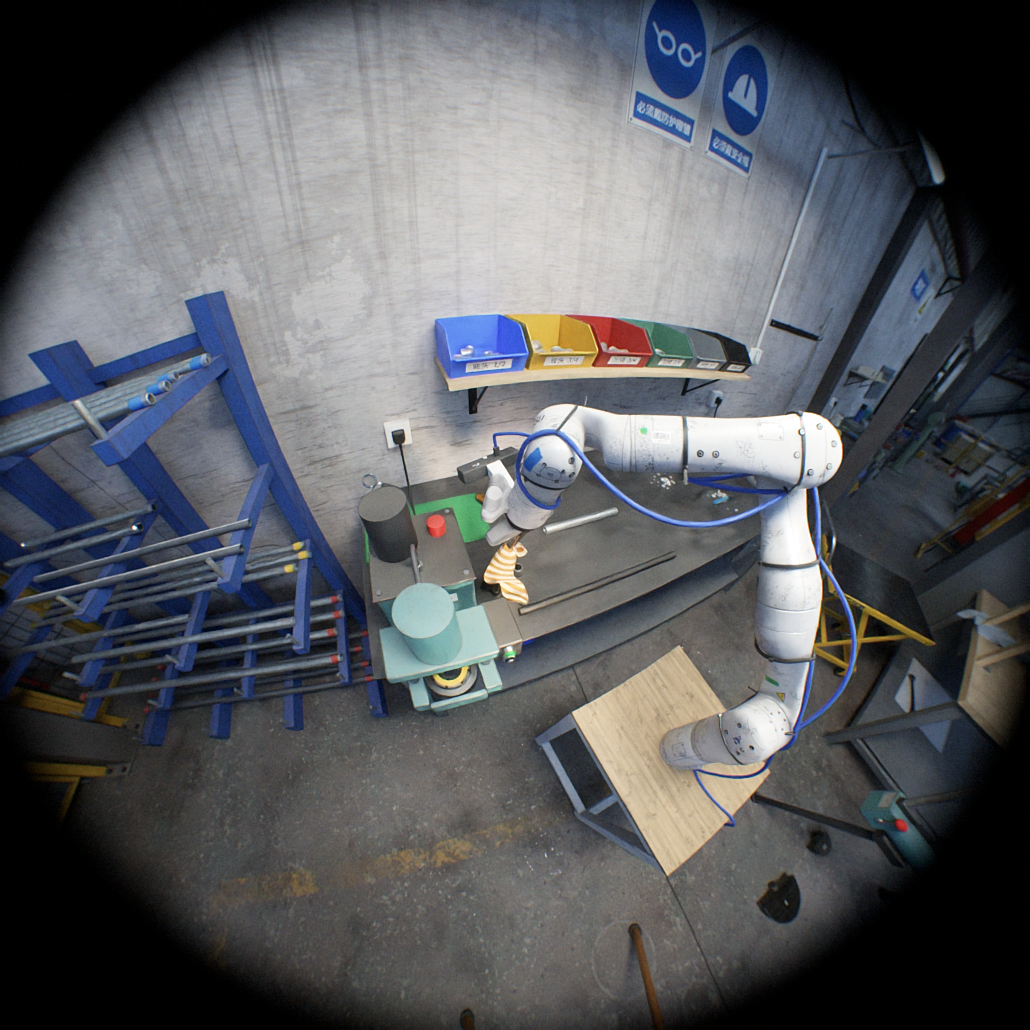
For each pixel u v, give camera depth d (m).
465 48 0.328
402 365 0.870
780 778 0.912
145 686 0.733
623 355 0.828
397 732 1.184
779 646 0.287
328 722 1.166
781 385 1.587
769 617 0.301
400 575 0.589
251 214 0.429
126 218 0.310
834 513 2.382
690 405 1.419
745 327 1.164
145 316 0.446
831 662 1.299
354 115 0.370
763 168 0.629
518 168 0.556
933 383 2.275
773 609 0.295
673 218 0.738
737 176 0.646
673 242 0.804
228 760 0.918
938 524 2.292
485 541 0.977
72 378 0.370
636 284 0.899
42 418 0.293
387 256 0.634
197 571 0.831
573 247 0.760
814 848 0.648
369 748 1.109
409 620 0.399
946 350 0.875
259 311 0.589
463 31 0.303
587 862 0.784
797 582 0.275
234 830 0.717
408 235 0.613
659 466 0.331
